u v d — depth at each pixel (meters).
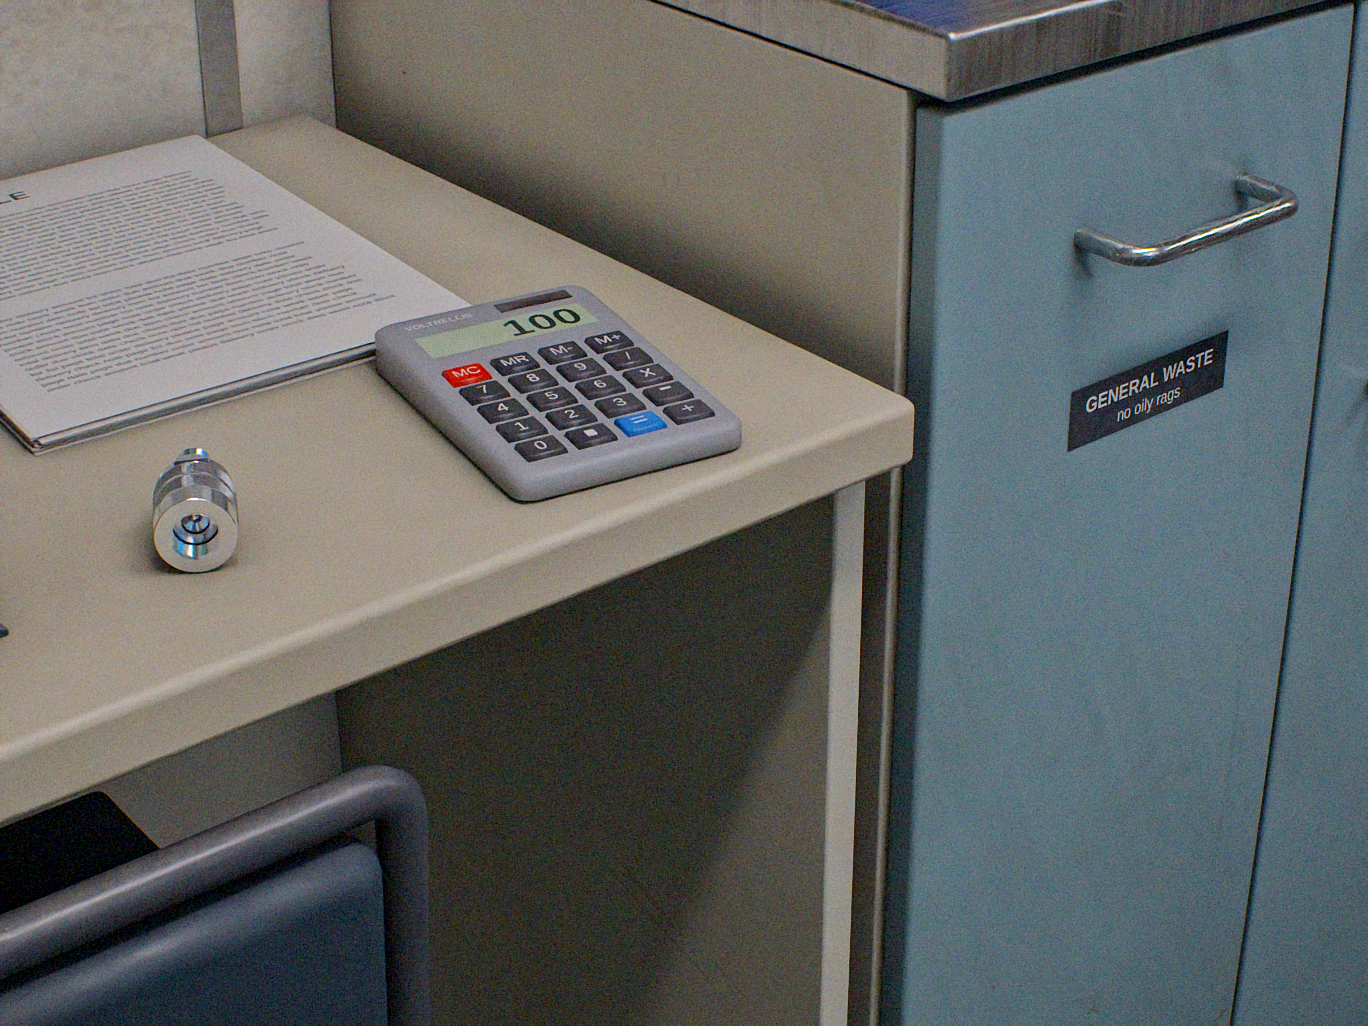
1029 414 1.086
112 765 0.815
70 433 0.974
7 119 1.231
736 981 1.233
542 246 1.162
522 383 0.985
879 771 1.148
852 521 1.059
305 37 1.328
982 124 0.997
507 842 1.381
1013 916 1.228
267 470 0.959
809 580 1.079
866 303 1.051
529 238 1.171
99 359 1.034
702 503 0.952
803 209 1.064
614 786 1.267
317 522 0.921
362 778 0.873
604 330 1.032
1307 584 1.294
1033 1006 1.273
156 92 1.282
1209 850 1.331
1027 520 1.113
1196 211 1.111
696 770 1.200
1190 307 1.135
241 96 1.316
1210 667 1.261
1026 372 1.074
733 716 1.160
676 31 1.095
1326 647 1.332
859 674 1.137
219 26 1.288
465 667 1.355
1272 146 1.131
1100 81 1.035
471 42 1.229
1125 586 1.183
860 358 1.066
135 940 0.829
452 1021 1.516
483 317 1.041
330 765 1.516
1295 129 1.138
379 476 0.954
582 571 0.924
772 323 1.107
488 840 1.399
